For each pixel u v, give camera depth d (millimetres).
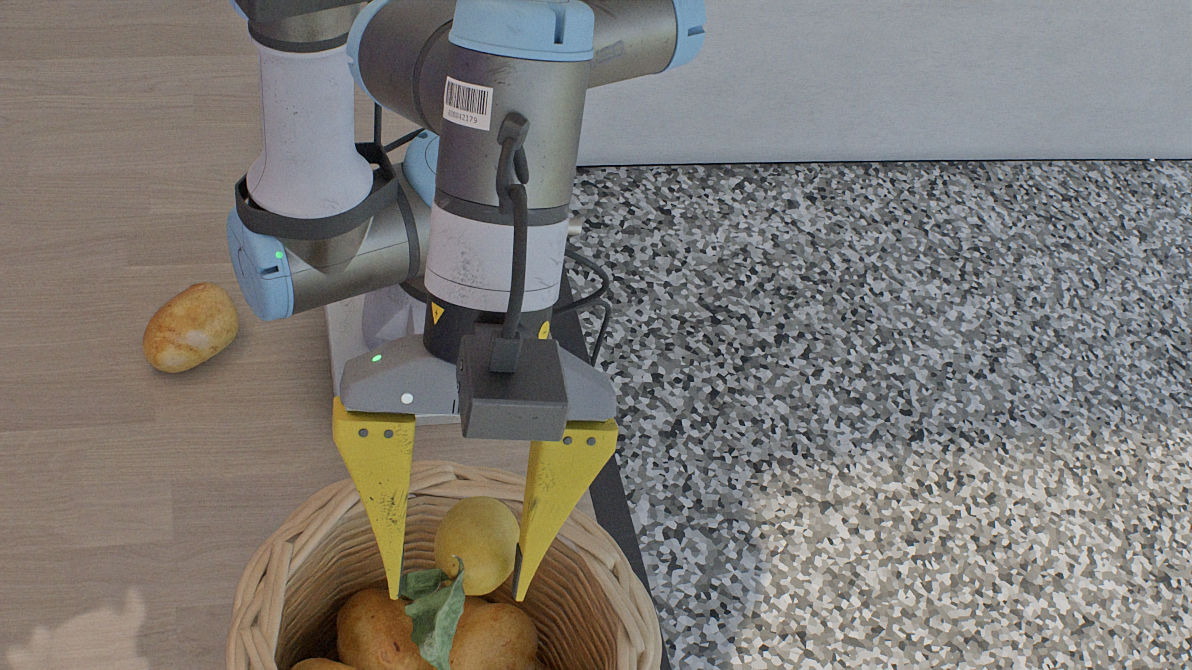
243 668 712
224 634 932
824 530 2092
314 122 857
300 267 917
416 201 959
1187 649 2065
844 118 2585
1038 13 2461
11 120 1217
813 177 2639
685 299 2358
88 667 894
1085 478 2264
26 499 968
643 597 794
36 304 1086
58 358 1056
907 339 2399
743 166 2620
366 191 916
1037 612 2062
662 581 1977
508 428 534
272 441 1047
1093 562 2147
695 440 2160
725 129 2536
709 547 2031
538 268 585
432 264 593
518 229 519
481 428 532
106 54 1300
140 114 1254
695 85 2423
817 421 2234
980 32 2470
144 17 1347
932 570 2079
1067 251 2649
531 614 896
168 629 926
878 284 2477
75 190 1176
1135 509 2239
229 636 726
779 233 2515
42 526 957
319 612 864
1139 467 2305
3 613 905
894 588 2044
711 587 1986
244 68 1323
